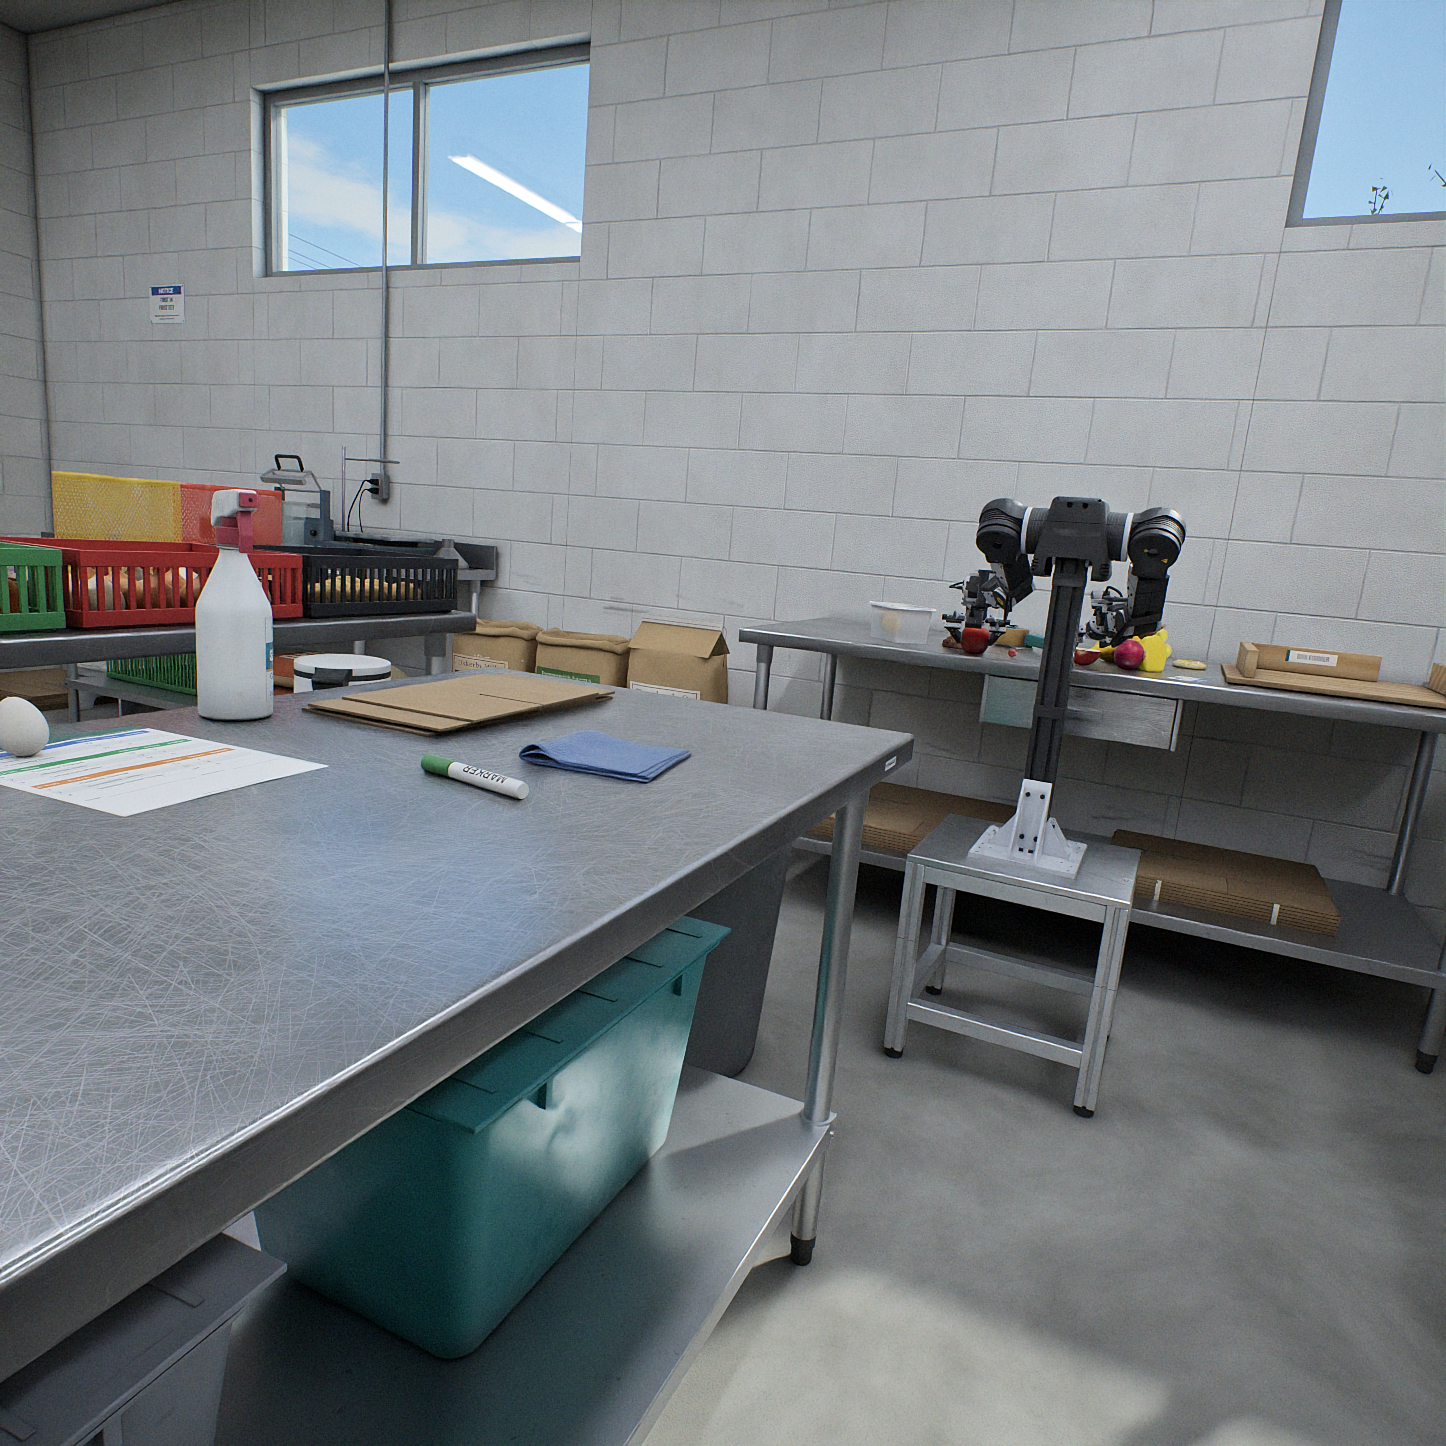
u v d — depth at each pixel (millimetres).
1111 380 2999
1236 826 3030
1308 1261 1608
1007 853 2048
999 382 3139
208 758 950
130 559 1478
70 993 492
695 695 3308
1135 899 2561
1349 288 2711
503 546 4069
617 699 1465
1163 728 2380
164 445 4867
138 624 1506
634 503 3774
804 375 3412
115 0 4443
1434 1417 1323
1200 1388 1339
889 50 3137
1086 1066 1956
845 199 3264
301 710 1204
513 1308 1067
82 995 491
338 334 4285
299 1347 995
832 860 1383
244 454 4637
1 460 5059
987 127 3046
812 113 3270
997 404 3152
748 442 3537
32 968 514
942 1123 1913
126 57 4593
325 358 4336
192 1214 377
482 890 672
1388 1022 2526
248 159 4361
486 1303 999
